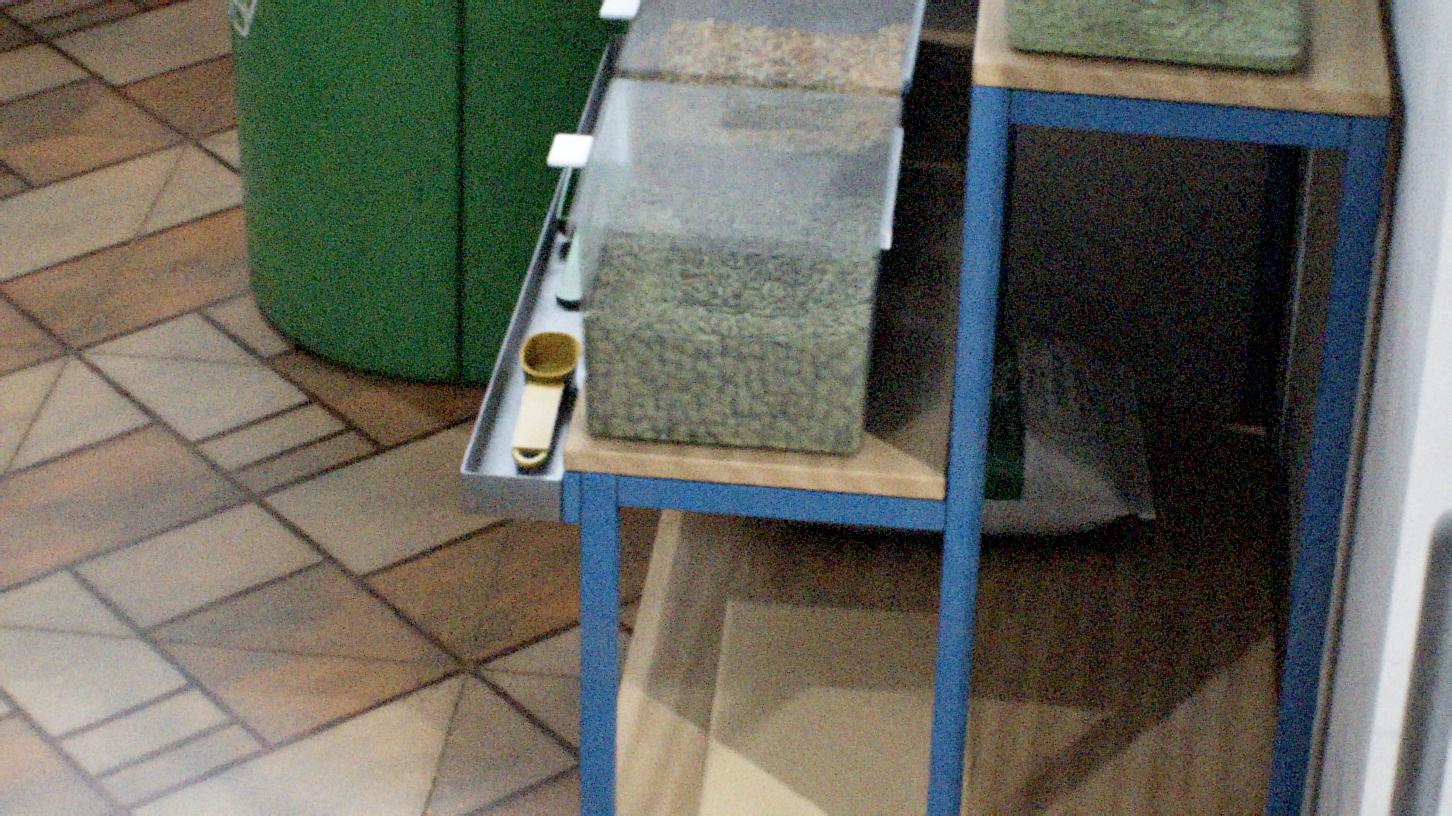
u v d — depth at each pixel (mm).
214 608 3195
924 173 2817
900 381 2523
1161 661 2831
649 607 2883
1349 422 2350
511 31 3339
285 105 3455
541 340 2623
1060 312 3256
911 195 2782
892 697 2778
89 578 3233
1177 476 3084
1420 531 2109
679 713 2753
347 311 3529
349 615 3191
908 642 2847
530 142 3407
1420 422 2072
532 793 2964
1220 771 2701
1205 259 3212
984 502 2950
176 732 3025
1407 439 2117
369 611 3198
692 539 2975
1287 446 3077
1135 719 2760
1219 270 3216
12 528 3304
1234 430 3156
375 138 3409
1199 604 2906
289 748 3010
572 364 2626
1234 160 3159
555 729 3045
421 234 3453
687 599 2895
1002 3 2334
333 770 2984
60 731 3021
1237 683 2806
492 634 3171
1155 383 3282
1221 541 2992
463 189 3423
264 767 2985
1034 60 2255
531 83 3374
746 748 2714
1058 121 2266
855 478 2415
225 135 4053
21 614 3178
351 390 3546
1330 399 2343
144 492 3367
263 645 3145
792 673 2804
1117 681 2805
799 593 2906
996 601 2903
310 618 3185
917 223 2740
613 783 2567
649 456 2425
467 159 3406
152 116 4095
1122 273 3229
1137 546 2982
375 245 3473
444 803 2948
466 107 3376
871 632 2858
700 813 2640
